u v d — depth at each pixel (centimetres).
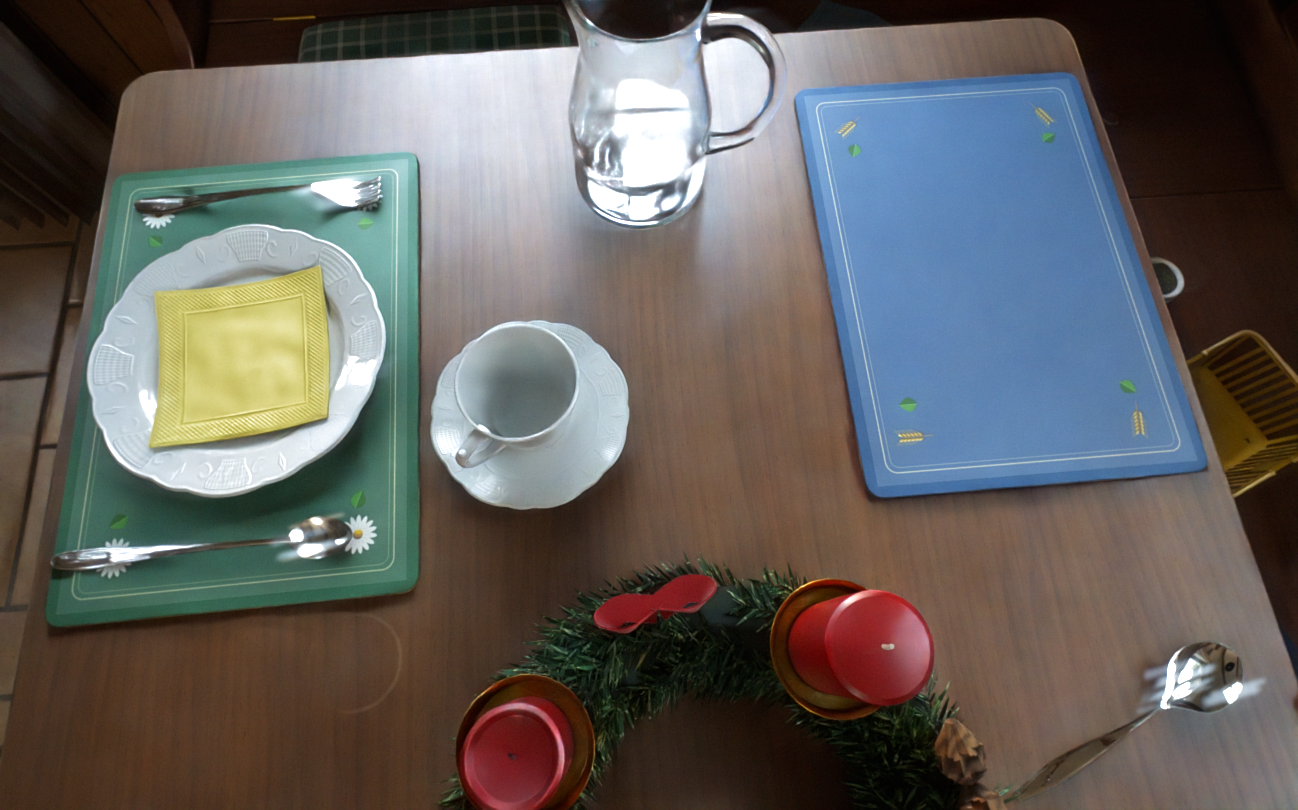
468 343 53.5
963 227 58.7
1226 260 92.6
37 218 140.2
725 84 63.9
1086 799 45.8
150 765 46.2
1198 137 98.8
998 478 52.0
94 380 52.0
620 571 50.3
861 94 62.9
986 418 53.4
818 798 45.8
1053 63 64.8
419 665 48.2
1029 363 54.9
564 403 52.5
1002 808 38.5
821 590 42.4
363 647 48.6
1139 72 102.3
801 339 56.0
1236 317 90.0
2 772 46.0
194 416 52.3
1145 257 58.5
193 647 48.5
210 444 51.9
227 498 51.2
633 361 55.4
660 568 50.3
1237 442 84.5
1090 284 57.1
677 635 43.5
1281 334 89.3
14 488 127.4
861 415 53.5
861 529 51.3
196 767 46.2
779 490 52.2
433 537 51.0
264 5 105.6
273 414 52.3
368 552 50.1
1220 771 46.4
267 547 50.1
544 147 61.7
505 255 58.3
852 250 58.0
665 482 52.3
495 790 34.3
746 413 54.0
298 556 50.0
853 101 62.7
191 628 48.9
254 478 49.8
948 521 51.5
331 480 51.7
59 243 143.5
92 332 55.4
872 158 60.8
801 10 105.7
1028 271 57.4
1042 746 46.8
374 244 57.9
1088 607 49.6
